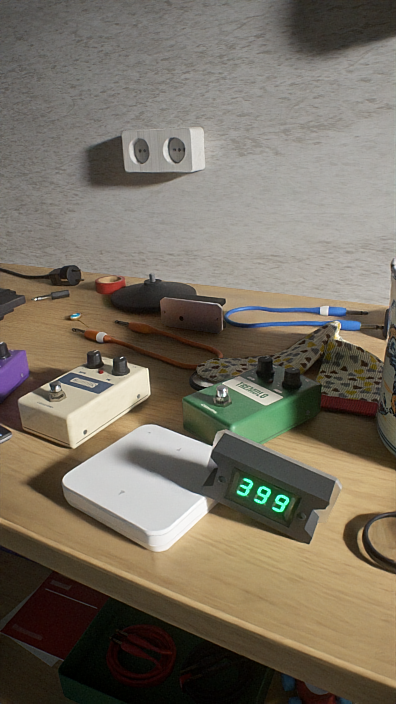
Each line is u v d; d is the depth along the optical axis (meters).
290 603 0.303
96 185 0.964
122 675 0.836
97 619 0.888
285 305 0.792
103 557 0.343
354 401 0.509
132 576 0.328
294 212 0.805
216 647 0.864
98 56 0.866
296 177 0.784
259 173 0.809
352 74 0.696
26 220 1.079
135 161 0.867
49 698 0.812
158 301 0.790
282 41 0.723
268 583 0.318
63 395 0.472
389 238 0.752
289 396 0.459
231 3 0.736
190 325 0.712
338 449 0.444
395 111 0.688
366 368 0.569
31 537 0.366
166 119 0.850
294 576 0.322
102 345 0.679
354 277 0.797
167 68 0.817
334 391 0.529
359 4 0.661
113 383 0.497
